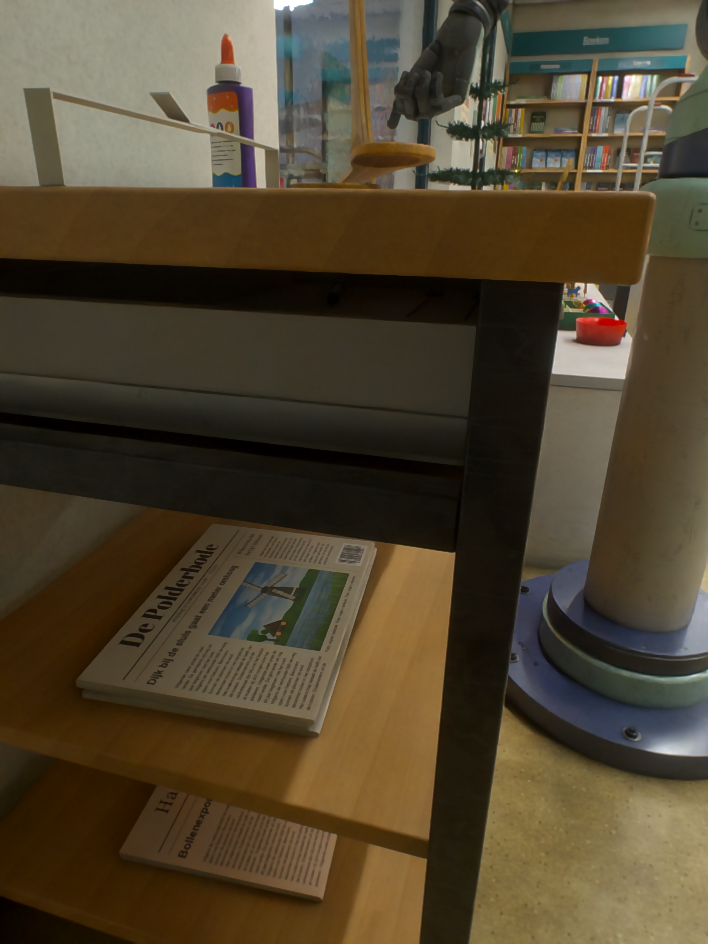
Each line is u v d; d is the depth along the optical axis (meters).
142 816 0.660
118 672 0.539
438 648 0.602
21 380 0.403
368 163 0.442
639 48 6.133
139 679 0.531
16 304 0.388
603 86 6.098
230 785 0.456
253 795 0.451
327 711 0.525
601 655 0.971
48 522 0.730
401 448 0.348
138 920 0.576
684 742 0.897
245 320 0.350
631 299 3.790
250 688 0.523
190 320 0.360
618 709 0.954
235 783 0.458
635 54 6.175
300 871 0.608
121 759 0.478
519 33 6.351
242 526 0.823
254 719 0.504
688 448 0.861
